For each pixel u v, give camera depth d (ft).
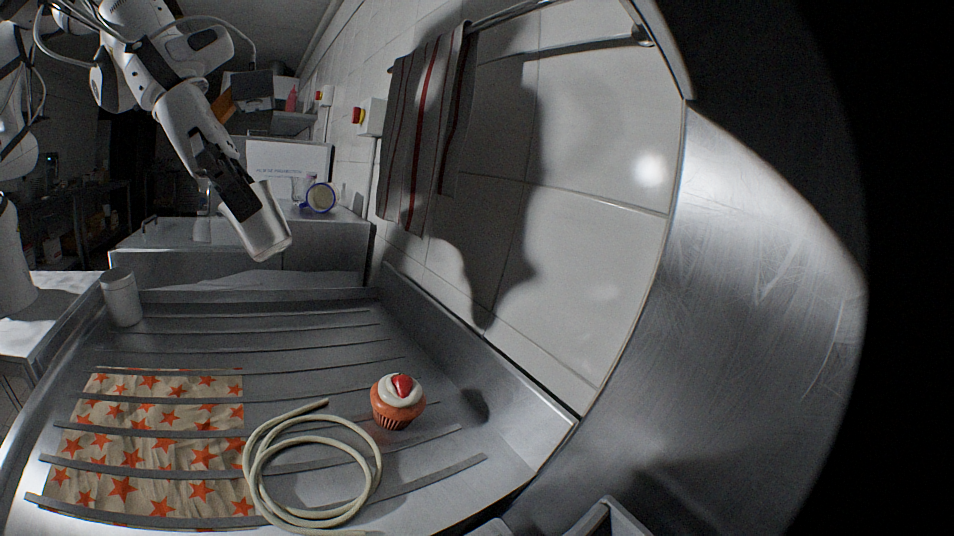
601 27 0.647
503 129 1.239
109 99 0.744
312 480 0.817
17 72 0.576
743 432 0.164
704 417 0.262
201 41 0.691
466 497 0.788
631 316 0.706
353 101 3.365
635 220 0.698
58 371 0.796
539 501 0.600
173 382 1.094
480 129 1.388
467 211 1.527
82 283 1.548
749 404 0.173
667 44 0.196
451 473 0.891
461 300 1.574
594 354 0.826
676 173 0.542
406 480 0.863
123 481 0.549
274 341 1.608
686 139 0.326
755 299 0.205
